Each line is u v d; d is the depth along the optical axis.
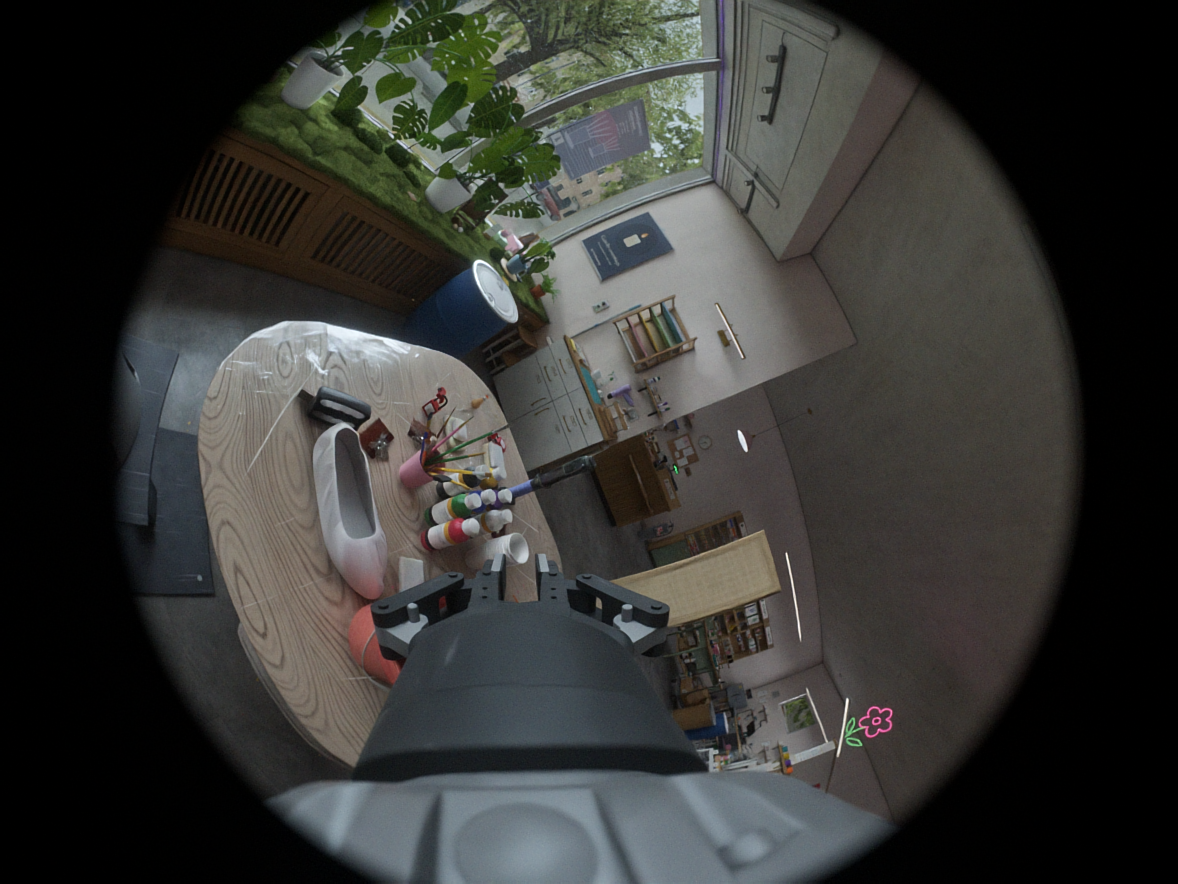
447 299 1.375
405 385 0.688
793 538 5.365
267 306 0.678
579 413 2.343
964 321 0.714
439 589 0.114
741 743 3.863
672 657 4.529
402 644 0.078
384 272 1.230
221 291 0.410
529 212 1.730
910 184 0.575
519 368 2.459
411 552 0.532
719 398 2.463
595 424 2.315
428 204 1.167
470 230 1.665
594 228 2.648
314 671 0.216
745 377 2.389
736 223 2.268
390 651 0.080
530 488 0.882
